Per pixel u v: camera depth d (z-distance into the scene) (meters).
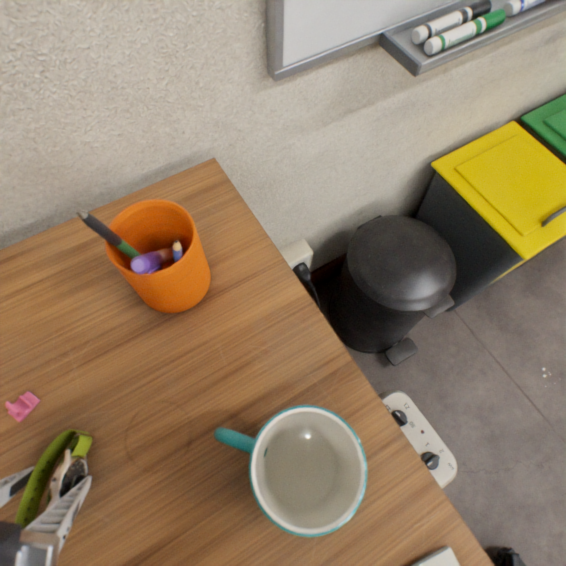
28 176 0.426
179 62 0.413
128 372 0.387
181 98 0.449
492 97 0.863
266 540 0.327
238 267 0.439
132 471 0.349
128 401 0.375
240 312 0.415
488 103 0.876
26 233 0.486
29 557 0.237
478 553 0.324
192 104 0.463
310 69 0.516
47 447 0.357
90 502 0.338
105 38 0.357
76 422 0.367
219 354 0.396
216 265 0.440
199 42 0.407
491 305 1.218
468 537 0.329
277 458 0.348
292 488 0.338
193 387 0.381
